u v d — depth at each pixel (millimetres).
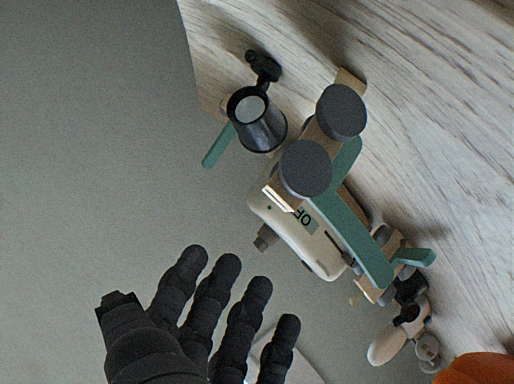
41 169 537
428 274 62
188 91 340
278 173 76
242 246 350
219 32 109
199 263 92
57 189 526
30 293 637
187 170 376
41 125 511
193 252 93
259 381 70
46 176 534
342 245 145
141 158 415
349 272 239
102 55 400
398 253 82
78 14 397
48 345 645
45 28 443
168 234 419
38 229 577
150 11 325
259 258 336
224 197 352
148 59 359
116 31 371
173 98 357
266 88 110
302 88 93
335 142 57
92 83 427
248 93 121
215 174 352
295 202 74
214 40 122
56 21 426
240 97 126
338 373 253
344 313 248
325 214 71
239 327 84
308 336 295
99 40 393
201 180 367
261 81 109
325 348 273
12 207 607
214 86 205
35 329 658
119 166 441
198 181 370
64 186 515
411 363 139
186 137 363
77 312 568
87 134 460
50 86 476
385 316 189
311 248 165
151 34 340
